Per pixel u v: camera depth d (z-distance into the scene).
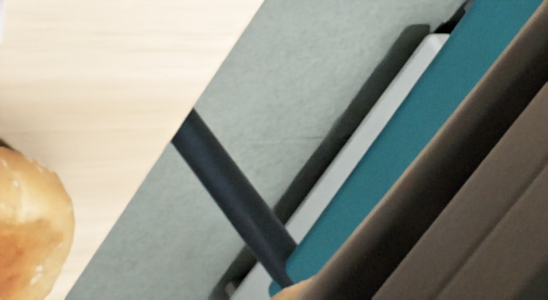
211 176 0.764
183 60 0.351
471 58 0.658
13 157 0.316
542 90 0.067
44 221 0.317
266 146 1.940
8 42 0.310
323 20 1.797
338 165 1.969
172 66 0.350
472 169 0.078
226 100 1.803
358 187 0.704
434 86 0.672
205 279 2.115
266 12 1.715
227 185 0.761
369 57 1.924
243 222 0.752
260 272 2.062
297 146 1.987
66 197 0.327
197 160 0.769
